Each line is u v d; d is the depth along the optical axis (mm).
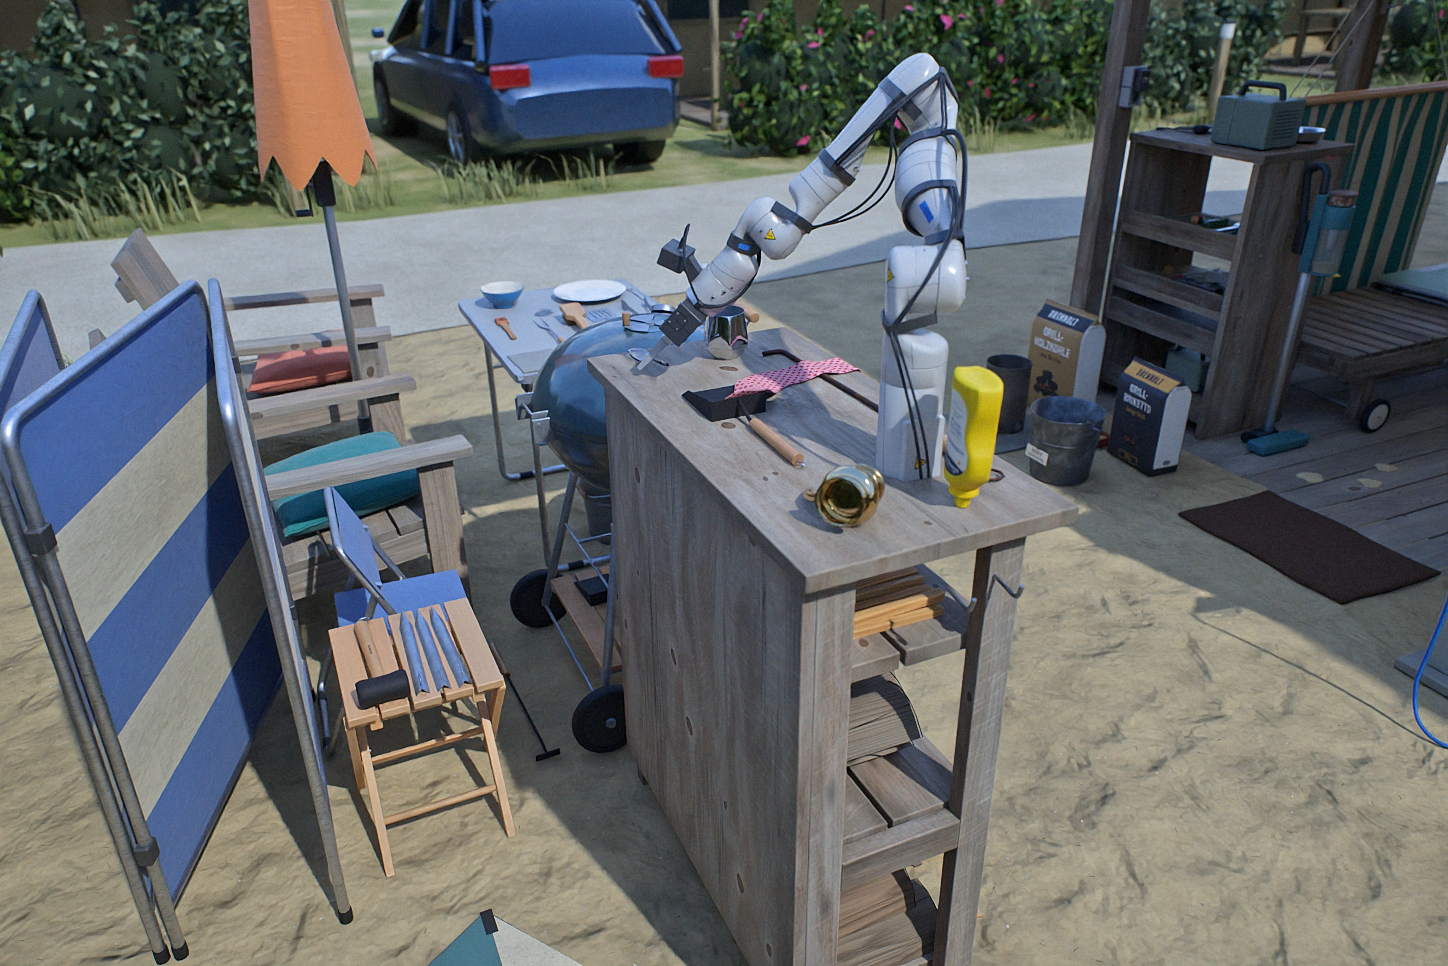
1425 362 4142
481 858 2262
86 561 1767
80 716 1781
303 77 2955
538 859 2257
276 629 1800
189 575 2144
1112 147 4086
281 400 3154
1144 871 2208
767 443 1664
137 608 1930
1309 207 3820
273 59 2924
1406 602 3090
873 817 1705
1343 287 4806
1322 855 2245
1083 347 4116
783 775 1560
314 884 2209
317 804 1974
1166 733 2590
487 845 2294
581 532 3517
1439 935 2070
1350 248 4725
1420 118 4587
